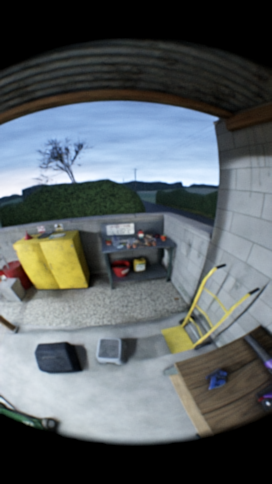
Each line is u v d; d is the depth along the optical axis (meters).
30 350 0.815
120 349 0.930
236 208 0.850
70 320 1.438
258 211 0.668
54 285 1.959
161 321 1.475
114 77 0.181
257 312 0.648
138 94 0.338
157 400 0.379
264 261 0.660
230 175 0.806
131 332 1.316
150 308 1.718
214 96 0.288
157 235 2.217
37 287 1.916
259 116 0.268
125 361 0.884
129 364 0.864
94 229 2.154
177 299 1.850
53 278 1.894
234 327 0.830
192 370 0.386
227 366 0.352
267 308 0.574
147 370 0.782
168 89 0.298
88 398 0.361
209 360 0.431
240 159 0.653
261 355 0.311
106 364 0.848
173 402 0.330
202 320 1.346
